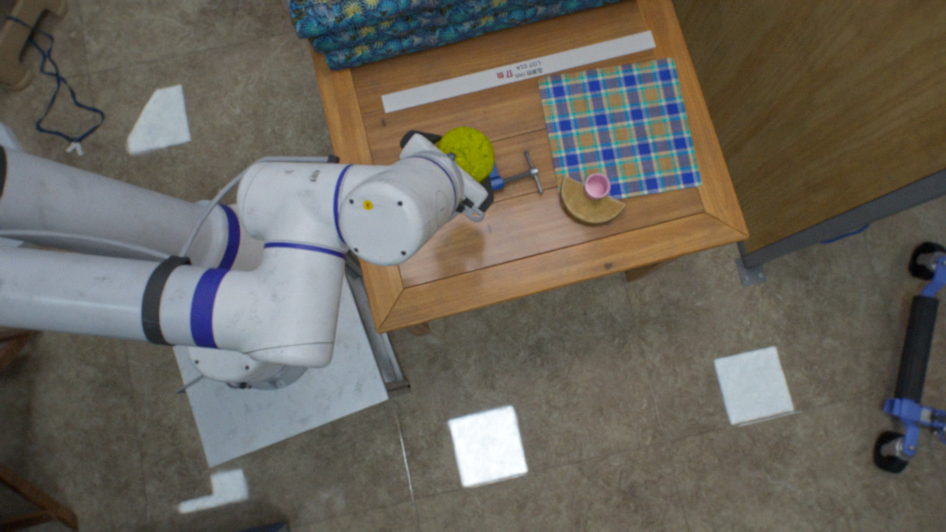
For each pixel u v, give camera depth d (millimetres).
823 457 2086
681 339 2145
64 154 2245
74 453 2087
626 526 2052
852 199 1538
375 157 1432
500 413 2107
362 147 1435
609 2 1468
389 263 755
